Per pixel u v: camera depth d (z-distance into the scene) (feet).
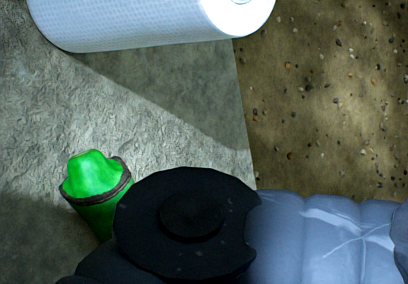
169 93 1.235
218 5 0.925
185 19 0.935
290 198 0.246
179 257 0.229
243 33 0.955
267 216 0.238
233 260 0.228
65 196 1.073
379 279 0.227
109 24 0.998
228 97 1.329
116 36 1.014
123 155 1.170
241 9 0.952
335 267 0.228
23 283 1.050
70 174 1.065
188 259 0.228
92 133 1.131
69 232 1.102
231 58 1.335
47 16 1.042
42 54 1.074
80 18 1.014
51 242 1.081
